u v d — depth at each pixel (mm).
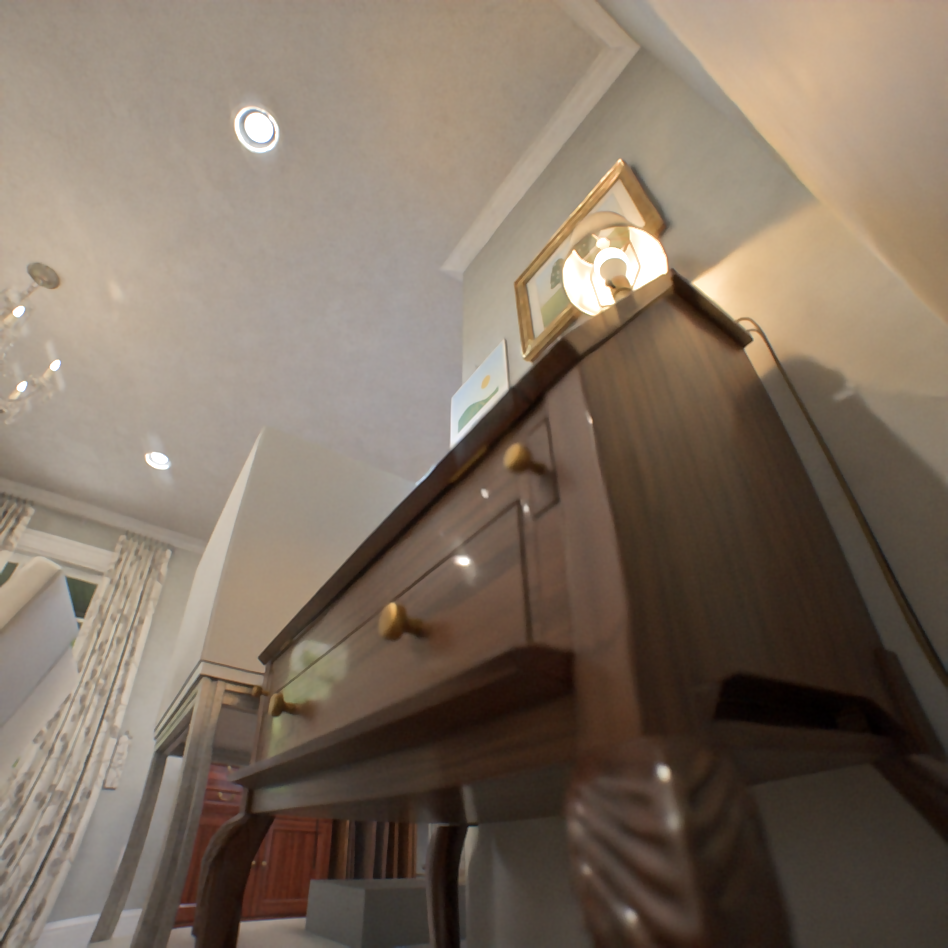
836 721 460
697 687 252
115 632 3074
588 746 223
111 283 2060
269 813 627
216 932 592
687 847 142
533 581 312
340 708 498
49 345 2295
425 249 2050
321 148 1702
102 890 2469
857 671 386
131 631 3085
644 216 1049
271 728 695
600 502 283
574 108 1598
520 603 314
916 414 515
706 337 624
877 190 310
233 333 2325
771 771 400
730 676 286
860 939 413
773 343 713
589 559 275
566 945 643
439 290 2208
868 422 559
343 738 379
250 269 2070
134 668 2989
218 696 951
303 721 583
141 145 1641
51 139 1617
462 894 1233
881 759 401
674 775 169
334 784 455
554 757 247
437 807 508
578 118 1600
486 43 1465
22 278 2012
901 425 525
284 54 1463
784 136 478
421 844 3541
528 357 1287
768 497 457
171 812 822
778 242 756
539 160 1731
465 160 1765
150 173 1717
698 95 1072
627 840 160
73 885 2425
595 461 298
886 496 518
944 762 350
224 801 2675
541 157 1724
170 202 1808
